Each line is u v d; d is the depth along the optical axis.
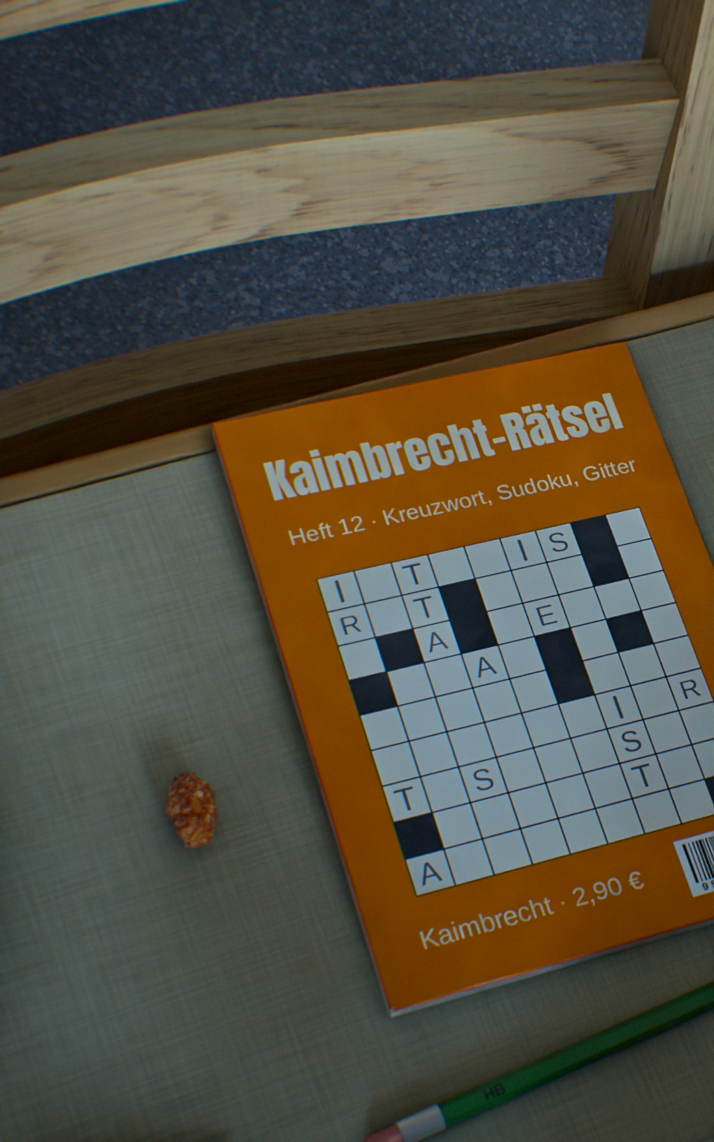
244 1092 0.672
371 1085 0.680
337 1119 0.674
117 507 0.753
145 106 1.735
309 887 0.705
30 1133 0.655
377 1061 0.684
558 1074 0.688
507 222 1.750
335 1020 0.687
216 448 0.768
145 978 0.682
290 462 0.765
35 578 0.735
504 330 0.856
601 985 0.709
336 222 0.787
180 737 0.720
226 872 0.702
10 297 0.750
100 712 0.718
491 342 0.861
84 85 1.733
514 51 1.830
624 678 0.752
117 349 1.632
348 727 0.725
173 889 0.696
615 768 0.736
